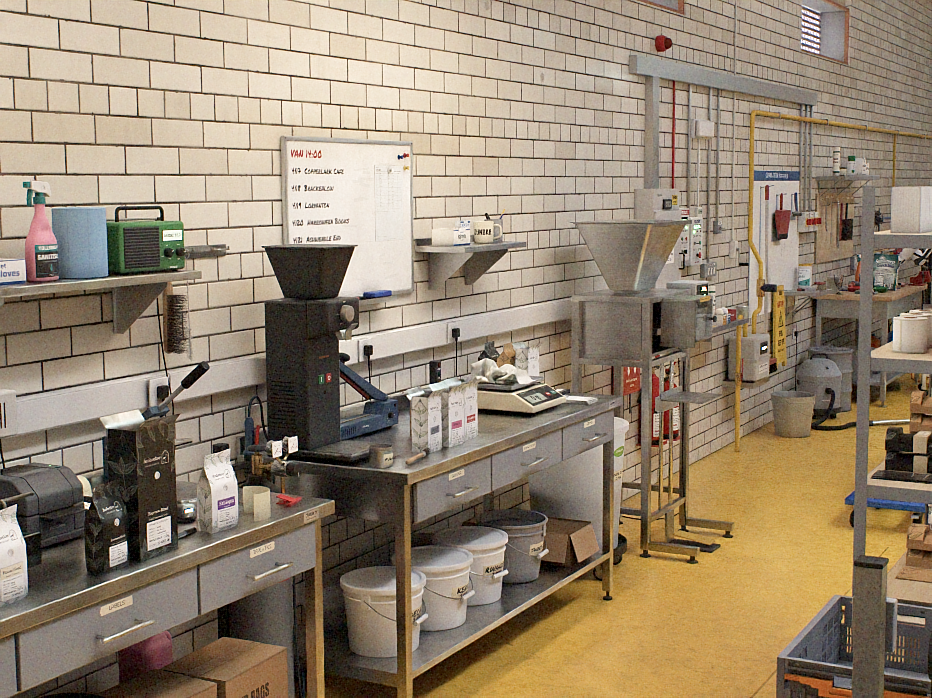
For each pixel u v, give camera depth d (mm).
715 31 8818
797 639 3595
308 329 4504
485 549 5147
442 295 5875
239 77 4595
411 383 5683
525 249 6556
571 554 5706
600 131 7274
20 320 3805
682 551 6548
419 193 5664
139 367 4236
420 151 5654
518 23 6374
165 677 3801
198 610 3492
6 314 3759
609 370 7546
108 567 3239
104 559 3226
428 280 5754
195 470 4496
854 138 12276
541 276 6727
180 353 4402
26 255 3618
